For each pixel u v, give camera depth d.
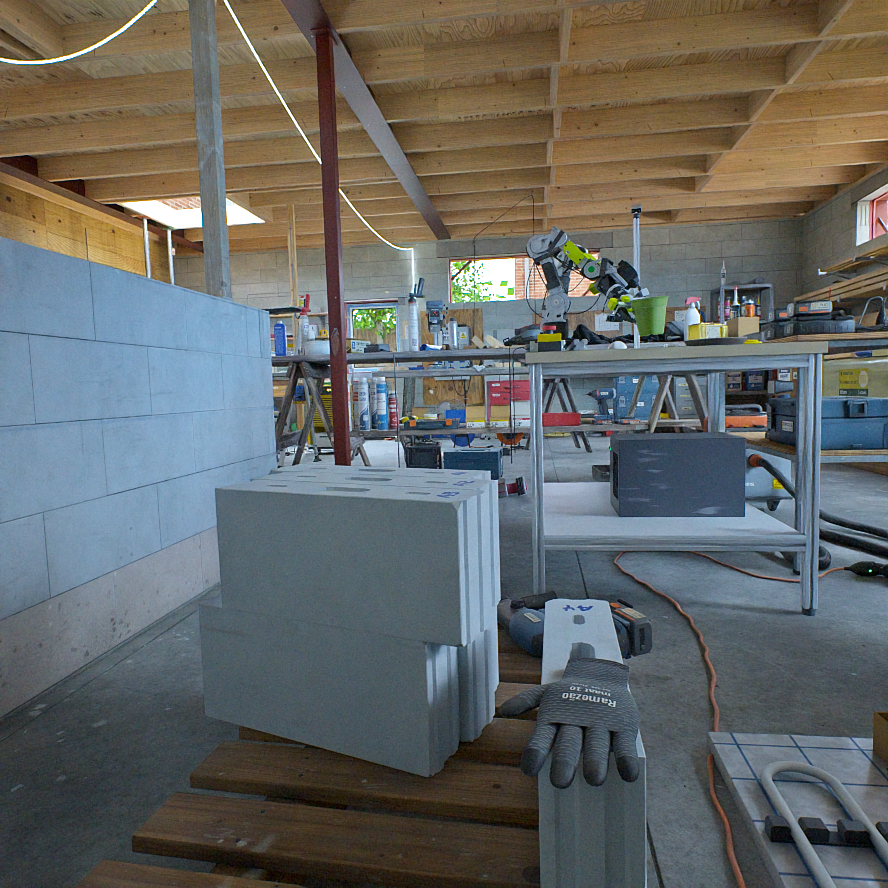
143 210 6.965
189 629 1.809
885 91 4.833
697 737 1.183
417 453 4.641
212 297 2.213
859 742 1.099
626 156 5.700
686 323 3.794
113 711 1.348
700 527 1.882
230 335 2.340
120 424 1.709
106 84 4.377
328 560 0.936
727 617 1.776
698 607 1.862
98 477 1.618
